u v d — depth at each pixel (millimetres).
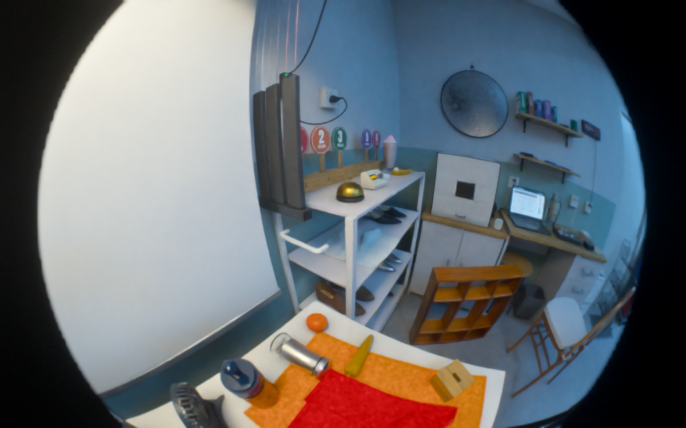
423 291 1312
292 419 192
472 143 1168
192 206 344
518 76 699
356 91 883
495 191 851
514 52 608
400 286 1318
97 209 138
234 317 477
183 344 321
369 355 338
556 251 789
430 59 1079
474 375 233
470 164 901
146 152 224
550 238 672
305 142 605
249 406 203
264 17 360
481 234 941
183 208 326
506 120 927
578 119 436
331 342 375
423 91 1238
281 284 749
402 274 1672
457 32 819
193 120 295
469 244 1006
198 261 373
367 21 784
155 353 234
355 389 253
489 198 886
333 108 757
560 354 244
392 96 1258
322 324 397
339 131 736
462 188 1302
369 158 1142
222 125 358
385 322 1082
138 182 223
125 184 196
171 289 309
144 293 243
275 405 216
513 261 982
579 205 638
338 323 432
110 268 167
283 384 265
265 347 351
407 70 1231
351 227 434
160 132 239
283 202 496
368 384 271
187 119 282
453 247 1078
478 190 916
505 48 642
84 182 97
